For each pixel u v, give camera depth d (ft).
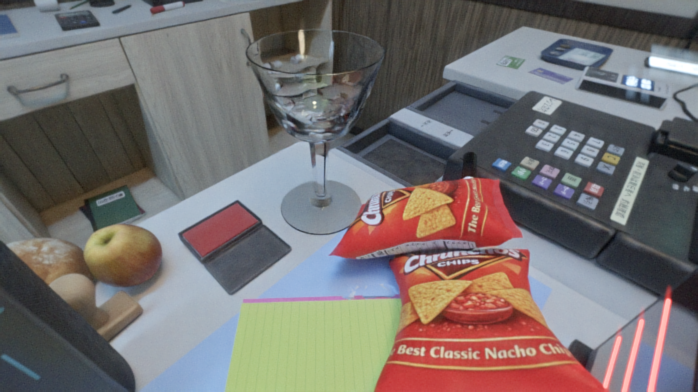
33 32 3.105
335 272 1.148
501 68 2.649
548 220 1.310
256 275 1.122
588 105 2.179
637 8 3.294
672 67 2.653
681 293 0.618
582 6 3.558
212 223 1.270
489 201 1.039
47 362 0.574
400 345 0.720
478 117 2.311
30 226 3.641
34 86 3.077
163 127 4.155
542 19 3.872
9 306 0.506
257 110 5.115
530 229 1.416
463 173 1.375
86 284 0.846
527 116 1.801
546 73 2.580
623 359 0.677
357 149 1.983
